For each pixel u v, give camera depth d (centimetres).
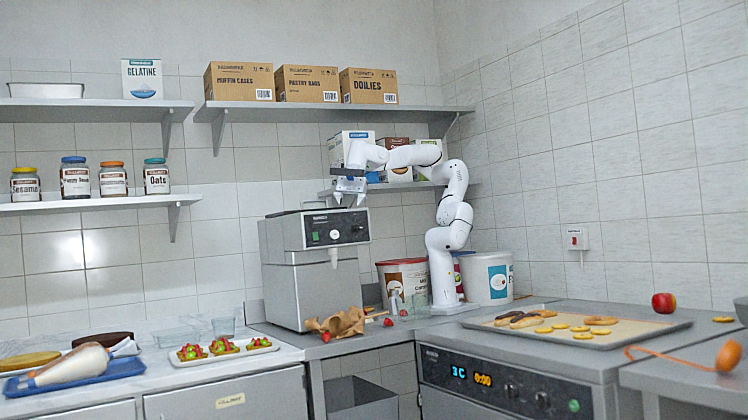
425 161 228.3
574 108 218.2
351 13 273.0
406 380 273.0
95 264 214.0
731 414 145.2
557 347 148.1
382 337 190.2
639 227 196.4
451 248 219.1
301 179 255.2
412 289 240.6
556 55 224.2
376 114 253.5
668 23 181.4
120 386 150.6
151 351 196.3
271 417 169.7
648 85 189.5
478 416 163.9
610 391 124.8
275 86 237.3
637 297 199.0
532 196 241.6
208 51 239.6
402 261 240.4
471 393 166.1
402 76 284.0
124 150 221.6
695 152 176.6
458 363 170.9
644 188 193.7
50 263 207.0
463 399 170.5
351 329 189.4
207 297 232.5
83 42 217.2
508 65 248.9
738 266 167.1
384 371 267.9
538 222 239.5
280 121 249.0
